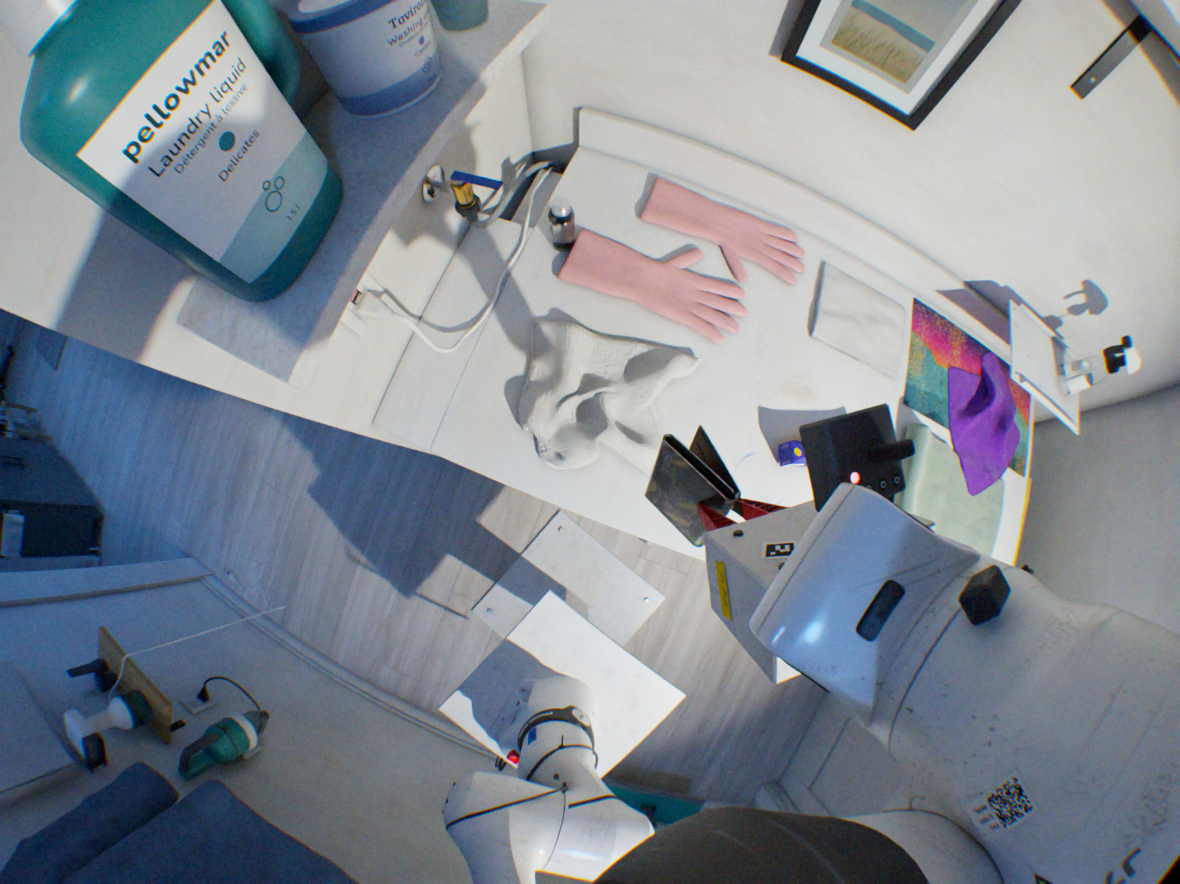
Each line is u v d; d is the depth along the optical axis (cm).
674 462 36.8
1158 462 33.4
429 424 63.0
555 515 148.7
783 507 29.8
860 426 16.3
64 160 6.7
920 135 39.6
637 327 65.6
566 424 60.5
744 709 135.5
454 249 67.5
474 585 144.4
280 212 19.7
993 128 30.6
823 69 37.8
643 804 110.4
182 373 26.2
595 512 60.9
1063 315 46.4
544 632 71.2
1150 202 16.5
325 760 86.0
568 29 48.0
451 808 33.5
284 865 39.3
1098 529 48.1
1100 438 53.4
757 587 17.9
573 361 62.1
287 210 20.2
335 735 98.9
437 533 147.5
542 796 36.0
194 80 10.1
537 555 145.2
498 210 67.1
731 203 69.9
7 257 8.0
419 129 26.3
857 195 56.6
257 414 154.8
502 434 62.8
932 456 60.3
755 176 62.4
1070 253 35.9
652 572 145.3
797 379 64.3
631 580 143.7
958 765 6.6
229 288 21.2
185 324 23.9
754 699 136.1
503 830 31.3
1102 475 50.7
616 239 68.3
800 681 136.9
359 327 50.0
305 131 19.3
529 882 26.5
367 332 53.1
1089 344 45.7
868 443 16.2
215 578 140.5
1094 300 37.9
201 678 85.1
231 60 11.4
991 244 47.2
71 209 11.6
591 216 69.1
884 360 64.6
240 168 15.5
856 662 11.0
